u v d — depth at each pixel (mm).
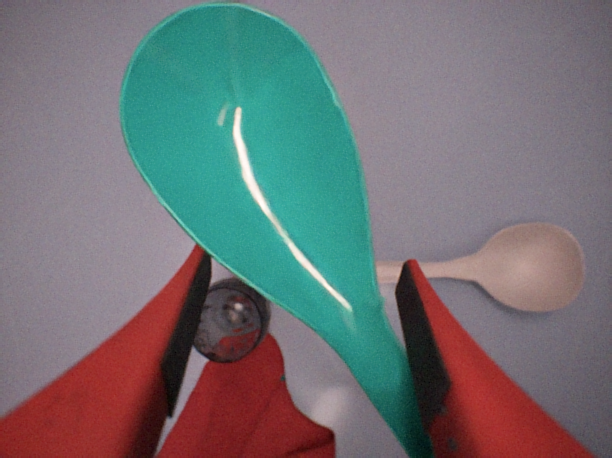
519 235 441
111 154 448
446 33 469
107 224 446
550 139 471
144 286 445
